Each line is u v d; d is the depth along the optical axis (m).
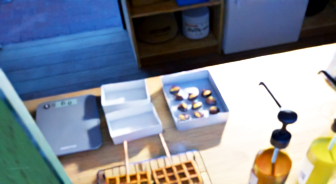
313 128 0.920
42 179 0.238
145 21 2.376
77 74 2.467
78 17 3.032
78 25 2.939
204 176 0.833
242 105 0.994
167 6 2.192
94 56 2.608
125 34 2.795
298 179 0.761
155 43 2.499
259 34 2.401
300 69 1.092
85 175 0.853
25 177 0.231
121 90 1.057
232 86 1.053
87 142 0.905
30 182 0.237
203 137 0.918
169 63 2.500
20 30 2.932
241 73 1.093
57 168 0.239
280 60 1.129
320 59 1.121
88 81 2.407
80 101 1.017
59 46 2.725
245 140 0.904
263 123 0.942
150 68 2.472
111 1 3.204
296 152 0.869
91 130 0.934
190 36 2.502
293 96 1.009
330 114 0.952
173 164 0.815
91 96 1.030
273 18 2.318
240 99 1.012
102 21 2.965
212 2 2.198
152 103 1.019
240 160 0.860
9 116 0.185
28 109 1.029
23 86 2.406
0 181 0.228
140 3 2.195
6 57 2.659
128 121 0.968
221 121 0.949
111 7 3.126
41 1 3.274
